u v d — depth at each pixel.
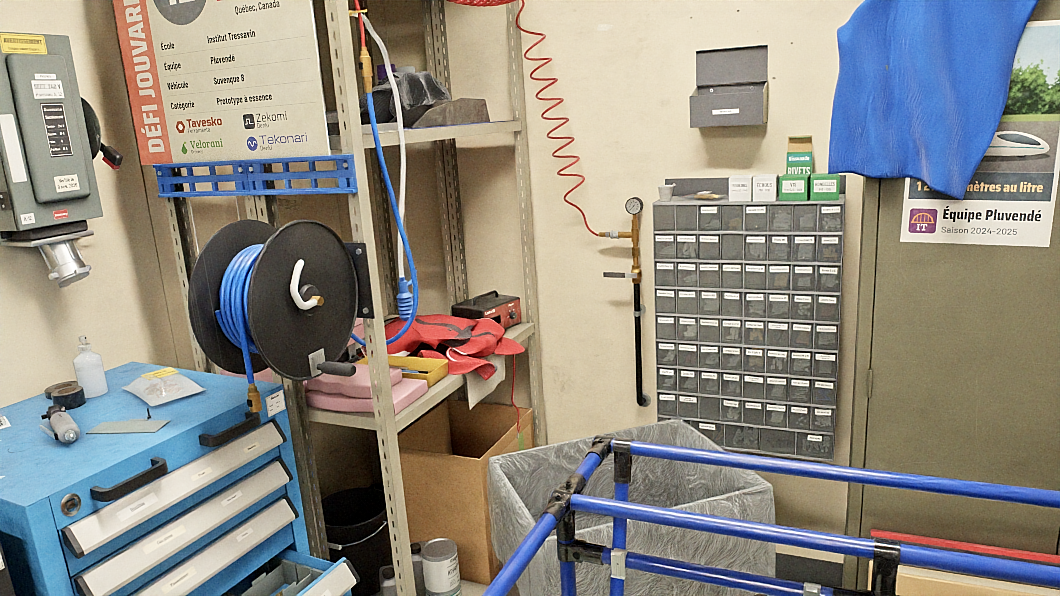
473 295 2.749
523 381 2.755
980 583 1.684
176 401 1.709
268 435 1.719
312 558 1.799
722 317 2.214
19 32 1.753
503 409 2.710
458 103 2.114
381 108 2.114
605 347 2.583
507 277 2.671
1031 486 1.662
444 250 2.669
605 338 2.575
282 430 1.787
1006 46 1.459
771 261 2.115
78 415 1.658
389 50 2.634
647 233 2.419
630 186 2.402
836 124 1.625
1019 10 1.445
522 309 2.679
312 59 1.591
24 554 1.296
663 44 2.248
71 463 1.409
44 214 1.696
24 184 1.651
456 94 2.571
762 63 2.138
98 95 1.951
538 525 1.174
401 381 1.986
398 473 1.840
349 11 1.583
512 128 2.365
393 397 1.874
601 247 2.496
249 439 1.676
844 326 2.240
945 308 1.644
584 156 2.440
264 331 1.425
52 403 1.746
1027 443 1.644
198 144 1.786
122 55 1.815
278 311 1.458
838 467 1.292
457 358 2.177
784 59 2.121
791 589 1.131
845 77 1.578
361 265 1.679
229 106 1.717
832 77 2.082
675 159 2.321
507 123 2.329
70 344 1.910
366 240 1.679
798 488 2.427
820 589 1.118
